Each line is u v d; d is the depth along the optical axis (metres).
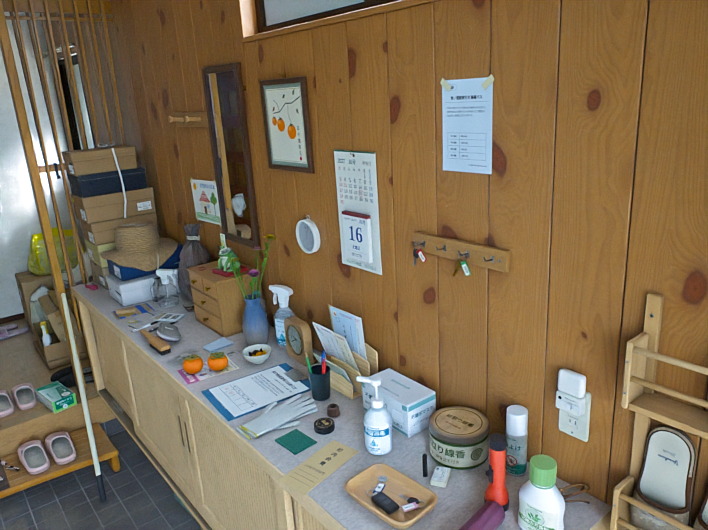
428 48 1.362
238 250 2.436
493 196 1.310
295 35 1.766
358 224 1.705
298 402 1.711
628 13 0.992
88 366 3.535
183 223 2.860
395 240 1.615
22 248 4.336
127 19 2.826
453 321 1.506
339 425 1.615
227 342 2.190
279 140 1.959
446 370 1.572
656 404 1.070
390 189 1.583
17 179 4.227
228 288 2.225
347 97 1.638
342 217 1.760
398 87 1.469
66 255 3.072
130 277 2.725
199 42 2.279
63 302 3.015
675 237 1.016
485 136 1.288
